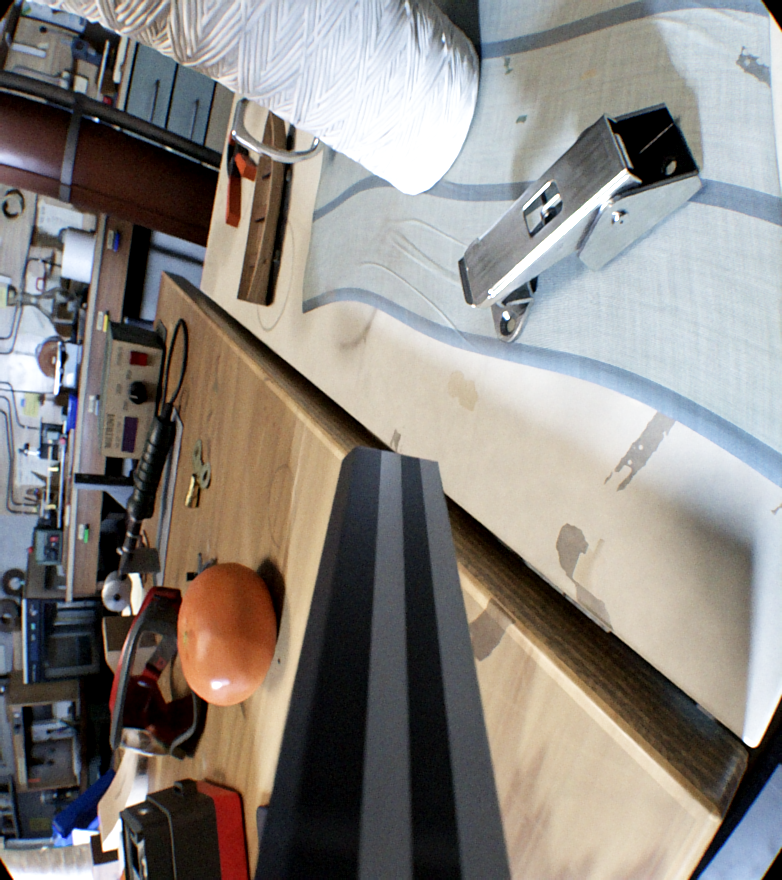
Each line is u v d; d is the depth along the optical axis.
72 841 0.691
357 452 0.064
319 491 0.232
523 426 0.158
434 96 0.172
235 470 0.335
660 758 0.097
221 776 0.325
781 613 0.094
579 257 0.128
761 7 0.095
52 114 0.469
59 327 1.960
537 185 0.128
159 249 2.159
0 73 0.429
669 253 0.120
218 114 1.610
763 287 0.100
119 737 0.336
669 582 0.116
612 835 0.103
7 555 2.082
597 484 0.135
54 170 0.480
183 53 0.139
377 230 0.238
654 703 0.115
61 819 0.674
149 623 0.334
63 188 0.497
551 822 0.117
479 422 0.174
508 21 0.173
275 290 0.348
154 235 2.127
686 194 0.112
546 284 0.152
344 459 0.066
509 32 0.172
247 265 0.359
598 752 0.109
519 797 0.126
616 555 0.129
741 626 0.101
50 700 1.968
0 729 2.241
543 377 0.153
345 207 0.267
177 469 0.486
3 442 1.930
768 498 0.098
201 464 0.401
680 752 0.099
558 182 0.122
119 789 0.573
